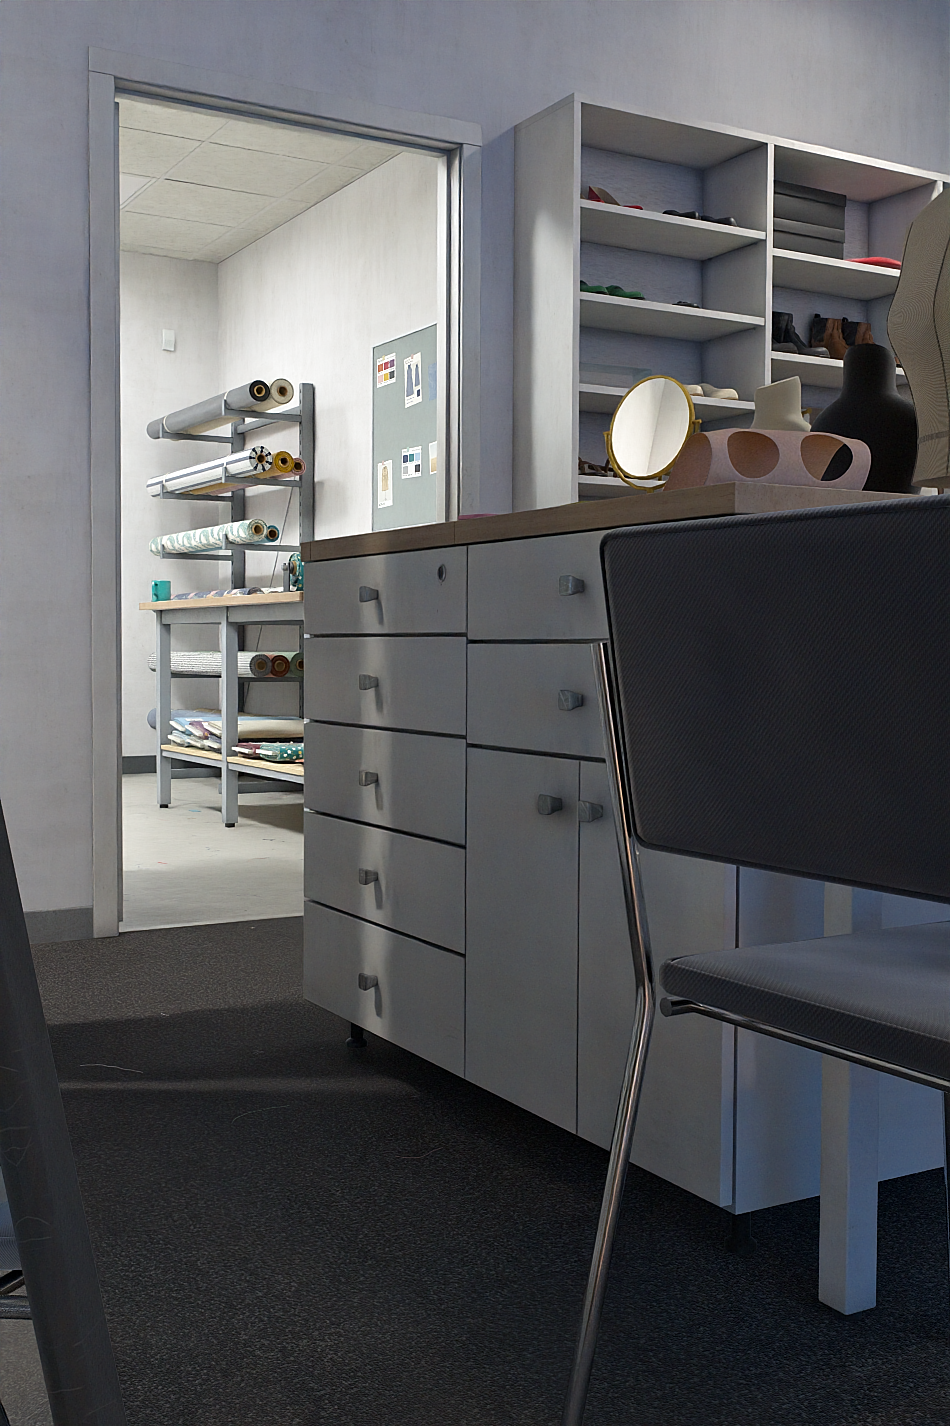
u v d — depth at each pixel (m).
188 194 7.291
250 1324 1.611
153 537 8.486
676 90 4.508
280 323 7.850
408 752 2.376
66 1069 2.574
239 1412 1.426
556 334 4.067
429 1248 1.817
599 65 4.369
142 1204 1.955
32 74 3.580
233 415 7.287
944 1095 1.540
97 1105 2.374
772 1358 1.540
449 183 4.195
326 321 7.361
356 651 2.532
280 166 6.863
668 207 4.495
